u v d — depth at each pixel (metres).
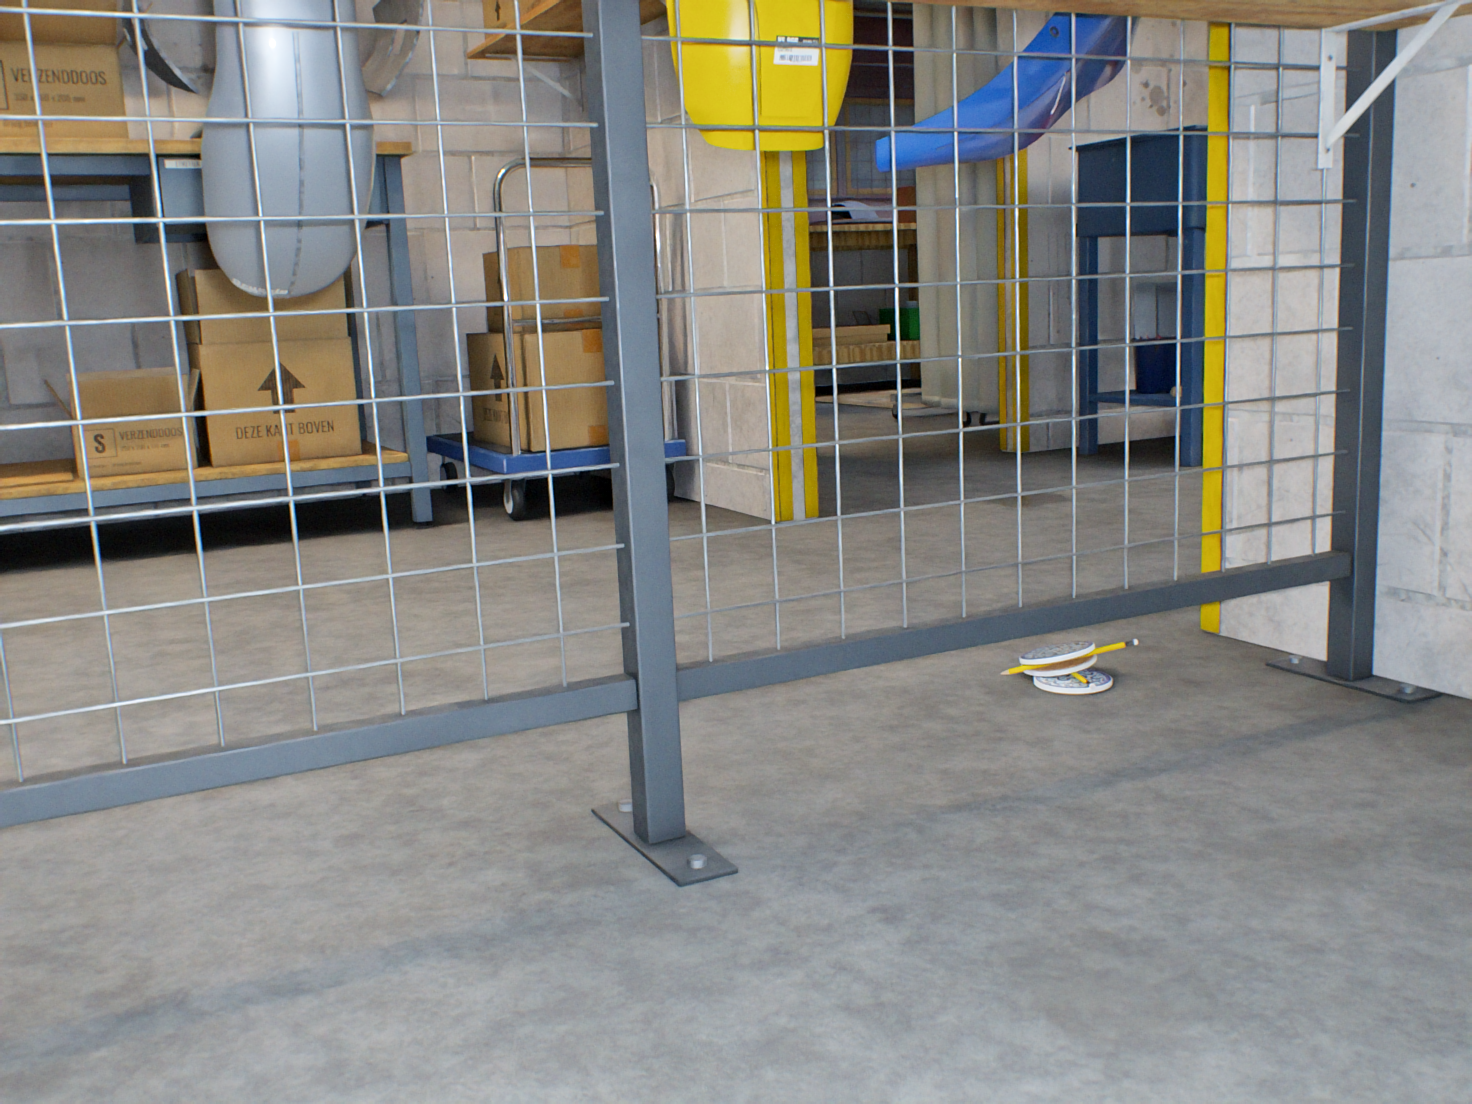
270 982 1.099
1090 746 1.565
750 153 3.100
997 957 1.084
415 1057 0.979
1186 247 3.721
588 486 3.984
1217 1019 0.979
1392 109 1.631
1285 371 1.851
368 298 3.915
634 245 1.229
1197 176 3.661
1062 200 4.220
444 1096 0.928
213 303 3.137
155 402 3.129
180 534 3.440
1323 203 1.631
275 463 3.238
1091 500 3.308
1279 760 1.492
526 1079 0.944
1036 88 1.565
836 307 7.808
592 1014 1.026
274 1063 0.979
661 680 1.302
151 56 1.290
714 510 3.426
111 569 2.992
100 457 3.109
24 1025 1.049
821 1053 0.959
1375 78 1.612
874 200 7.533
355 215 1.133
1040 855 1.274
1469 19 1.560
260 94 1.255
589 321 3.374
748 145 1.447
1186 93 4.380
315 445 3.289
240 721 1.816
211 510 3.806
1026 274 4.195
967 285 4.476
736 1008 1.025
